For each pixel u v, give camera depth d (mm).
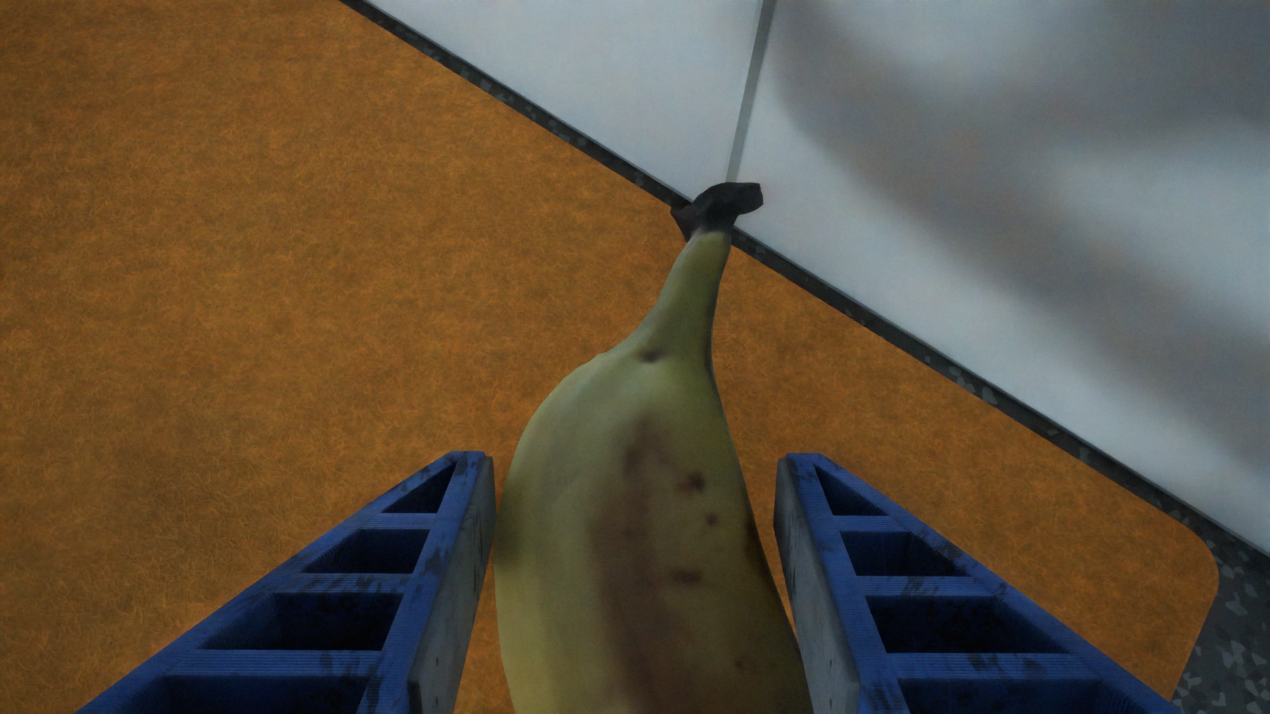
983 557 186
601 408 117
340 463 187
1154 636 180
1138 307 171
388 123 236
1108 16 140
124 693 79
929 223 188
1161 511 194
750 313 213
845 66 175
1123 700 80
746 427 197
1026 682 82
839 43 173
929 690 82
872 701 78
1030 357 195
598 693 102
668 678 102
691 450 117
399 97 242
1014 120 161
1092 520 192
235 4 256
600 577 107
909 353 213
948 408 203
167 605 170
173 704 82
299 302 206
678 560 108
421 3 245
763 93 192
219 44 247
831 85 180
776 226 217
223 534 177
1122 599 183
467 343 204
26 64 238
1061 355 190
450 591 95
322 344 201
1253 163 141
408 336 203
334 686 82
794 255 220
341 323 204
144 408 190
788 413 200
